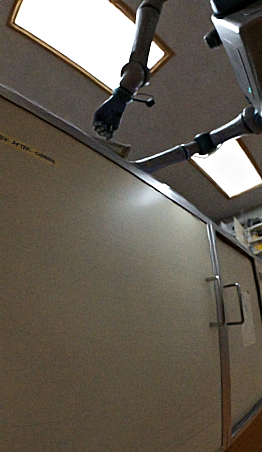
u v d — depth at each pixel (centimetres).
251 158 232.4
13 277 20.2
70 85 161.7
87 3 100.2
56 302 22.7
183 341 35.8
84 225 29.7
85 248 28.5
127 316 29.3
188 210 55.3
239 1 25.1
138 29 42.8
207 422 32.0
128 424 22.0
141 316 31.1
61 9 102.2
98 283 27.9
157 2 39.3
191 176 274.4
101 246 30.6
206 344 40.7
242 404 46.2
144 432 22.8
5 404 14.4
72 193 30.1
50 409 17.0
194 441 27.8
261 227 295.9
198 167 254.5
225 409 36.8
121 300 29.6
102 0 99.0
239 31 24.8
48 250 24.4
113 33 121.5
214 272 53.8
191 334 38.2
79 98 174.6
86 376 21.4
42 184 26.9
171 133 211.8
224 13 29.0
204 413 32.4
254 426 43.7
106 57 139.4
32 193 25.3
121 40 126.7
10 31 110.9
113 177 38.3
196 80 155.1
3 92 25.7
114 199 36.3
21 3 93.3
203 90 163.2
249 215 332.9
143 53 45.1
